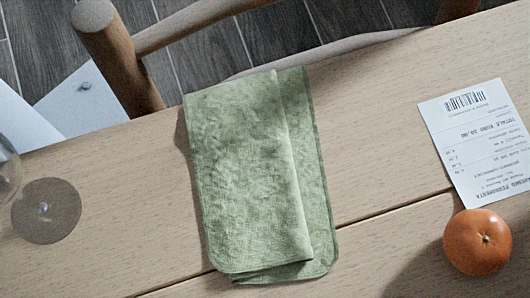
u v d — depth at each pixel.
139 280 0.469
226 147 0.497
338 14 1.404
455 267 0.457
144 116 0.513
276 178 0.487
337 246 0.475
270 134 0.499
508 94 0.519
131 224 0.482
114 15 0.430
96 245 0.477
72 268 0.471
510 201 0.489
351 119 0.511
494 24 0.540
